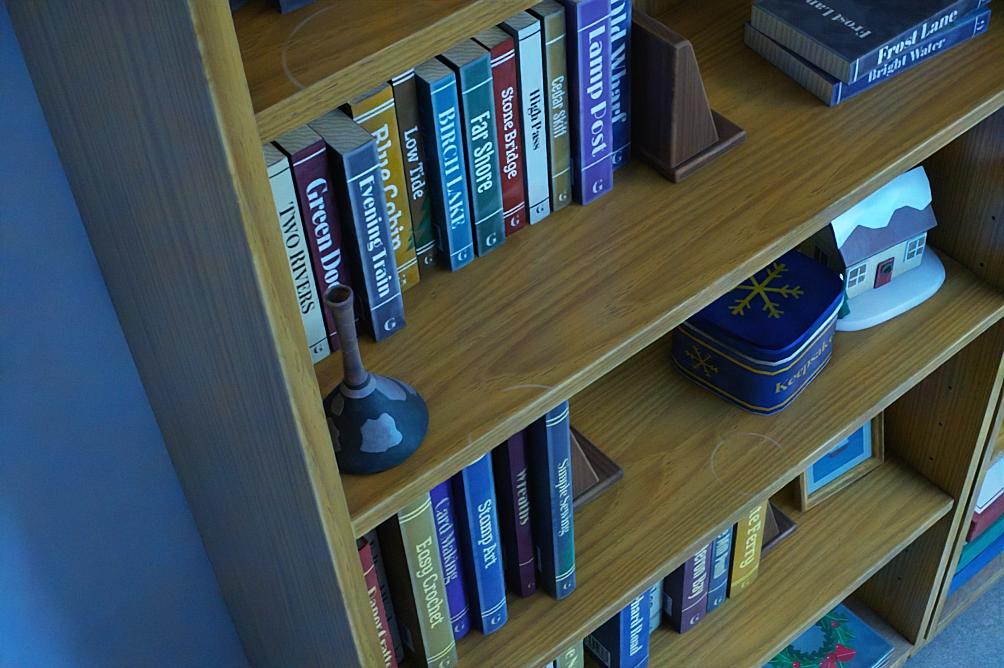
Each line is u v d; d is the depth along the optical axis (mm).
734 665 1535
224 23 601
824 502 1673
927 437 1647
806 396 1344
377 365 973
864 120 1116
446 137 943
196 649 1373
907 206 1376
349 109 889
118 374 1101
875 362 1367
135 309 979
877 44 1110
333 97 674
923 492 1672
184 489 1194
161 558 1261
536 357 968
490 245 1037
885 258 1391
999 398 1552
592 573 1226
